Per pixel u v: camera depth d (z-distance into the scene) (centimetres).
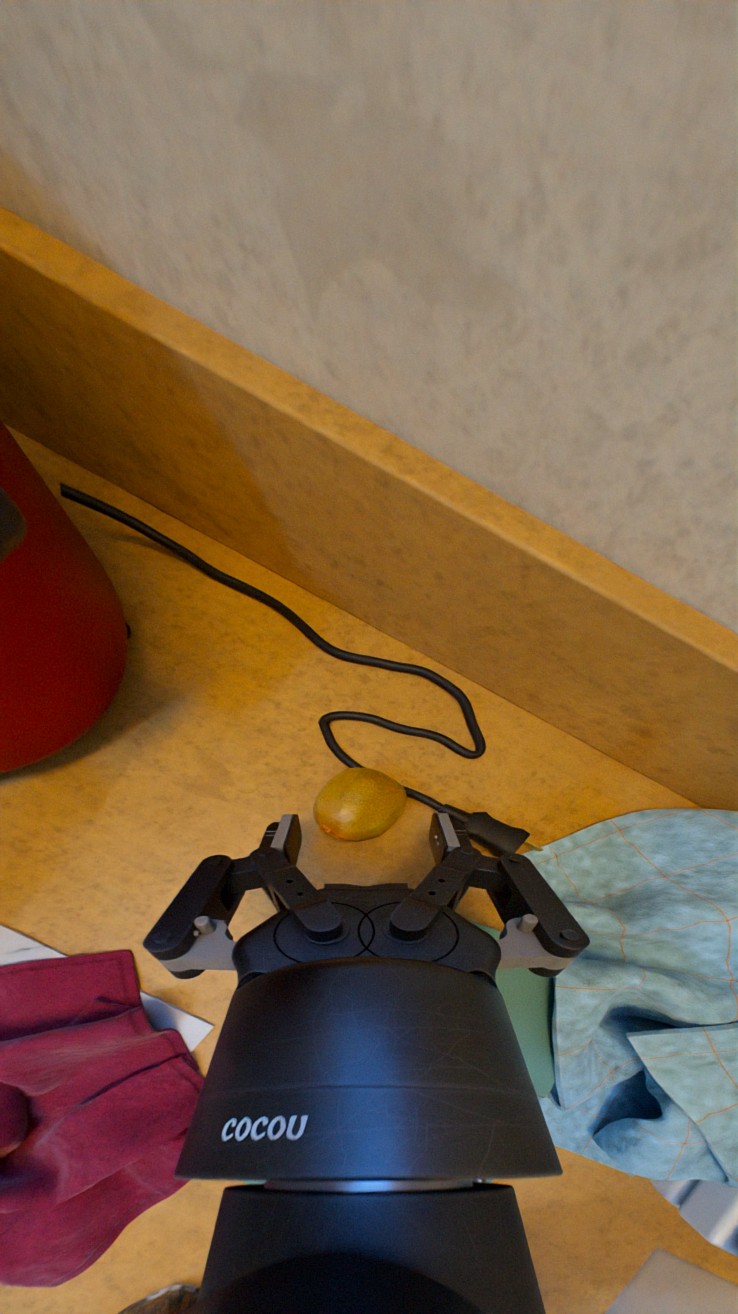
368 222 10.7
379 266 11.4
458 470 15.3
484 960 11.0
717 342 9.9
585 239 9.5
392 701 23.9
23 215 14.3
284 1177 5.2
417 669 23.4
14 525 9.8
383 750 23.8
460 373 12.7
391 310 12.1
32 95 11.5
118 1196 21.5
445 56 8.3
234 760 23.1
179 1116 20.6
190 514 22.2
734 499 12.4
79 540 17.4
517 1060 7.7
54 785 22.3
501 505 15.2
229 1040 7.8
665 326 10.1
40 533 14.2
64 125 11.7
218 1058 7.7
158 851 22.7
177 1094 21.5
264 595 22.8
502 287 10.7
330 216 11.0
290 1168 5.2
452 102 8.7
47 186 13.2
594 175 8.7
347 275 11.9
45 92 11.3
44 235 14.2
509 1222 6.0
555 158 8.7
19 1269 18.7
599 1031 22.6
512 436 13.6
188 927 11.9
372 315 12.4
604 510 14.3
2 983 21.3
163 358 15.0
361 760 23.7
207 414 16.3
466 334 11.8
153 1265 22.1
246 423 15.9
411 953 11.2
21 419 21.5
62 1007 21.6
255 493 18.8
